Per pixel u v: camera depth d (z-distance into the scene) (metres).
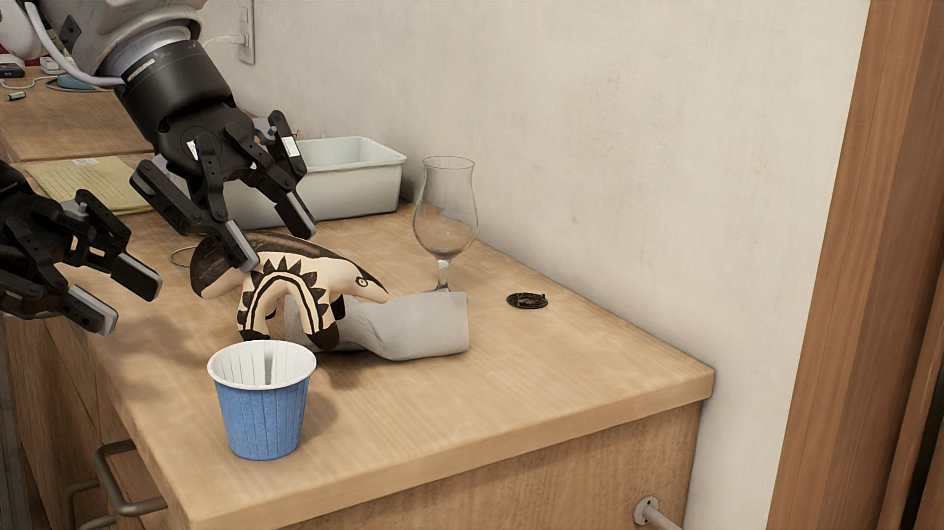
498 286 1.009
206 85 0.687
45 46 0.683
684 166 0.849
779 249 0.771
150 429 0.696
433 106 1.211
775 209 0.769
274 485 0.637
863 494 0.804
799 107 0.735
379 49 1.314
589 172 0.964
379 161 1.190
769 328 0.792
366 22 1.335
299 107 1.588
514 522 0.781
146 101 0.679
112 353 0.809
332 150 1.296
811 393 0.763
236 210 1.112
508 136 1.077
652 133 0.878
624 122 0.908
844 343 0.729
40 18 0.687
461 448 0.706
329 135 1.500
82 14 0.668
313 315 0.700
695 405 0.864
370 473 0.665
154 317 0.884
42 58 2.083
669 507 0.895
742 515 0.851
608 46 0.912
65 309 0.648
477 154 1.139
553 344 0.877
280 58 1.628
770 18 0.746
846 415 0.745
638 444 0.837
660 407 0.820
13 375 2.126
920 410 0.772
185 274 0.991
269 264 0.700
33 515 2.052
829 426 0.752
